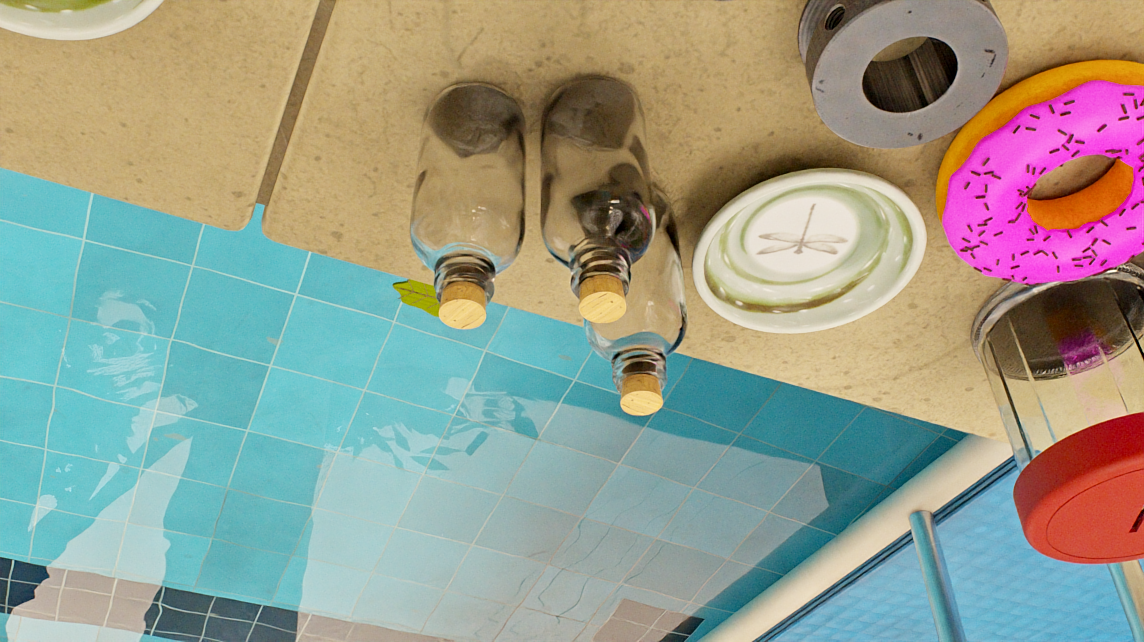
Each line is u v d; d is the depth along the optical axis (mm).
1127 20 375
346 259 462
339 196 432
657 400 376
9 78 380
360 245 454
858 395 550
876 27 339
